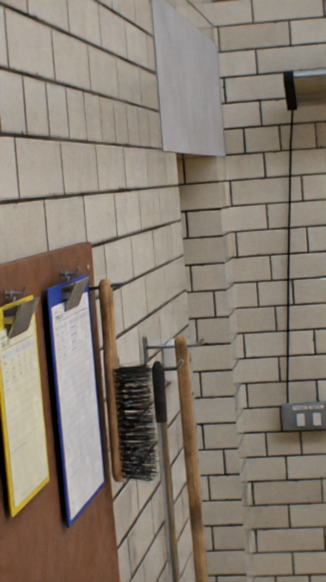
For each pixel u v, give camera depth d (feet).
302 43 12.837
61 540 5.230
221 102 13.029
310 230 13.025
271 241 13.111
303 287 13.100
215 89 12.547
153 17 8.877
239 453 12.751
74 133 6.222
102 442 6.147
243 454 13.127
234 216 13.155
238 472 12.661
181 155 10.952
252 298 13.210
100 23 7.033
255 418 13.338
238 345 13.279
